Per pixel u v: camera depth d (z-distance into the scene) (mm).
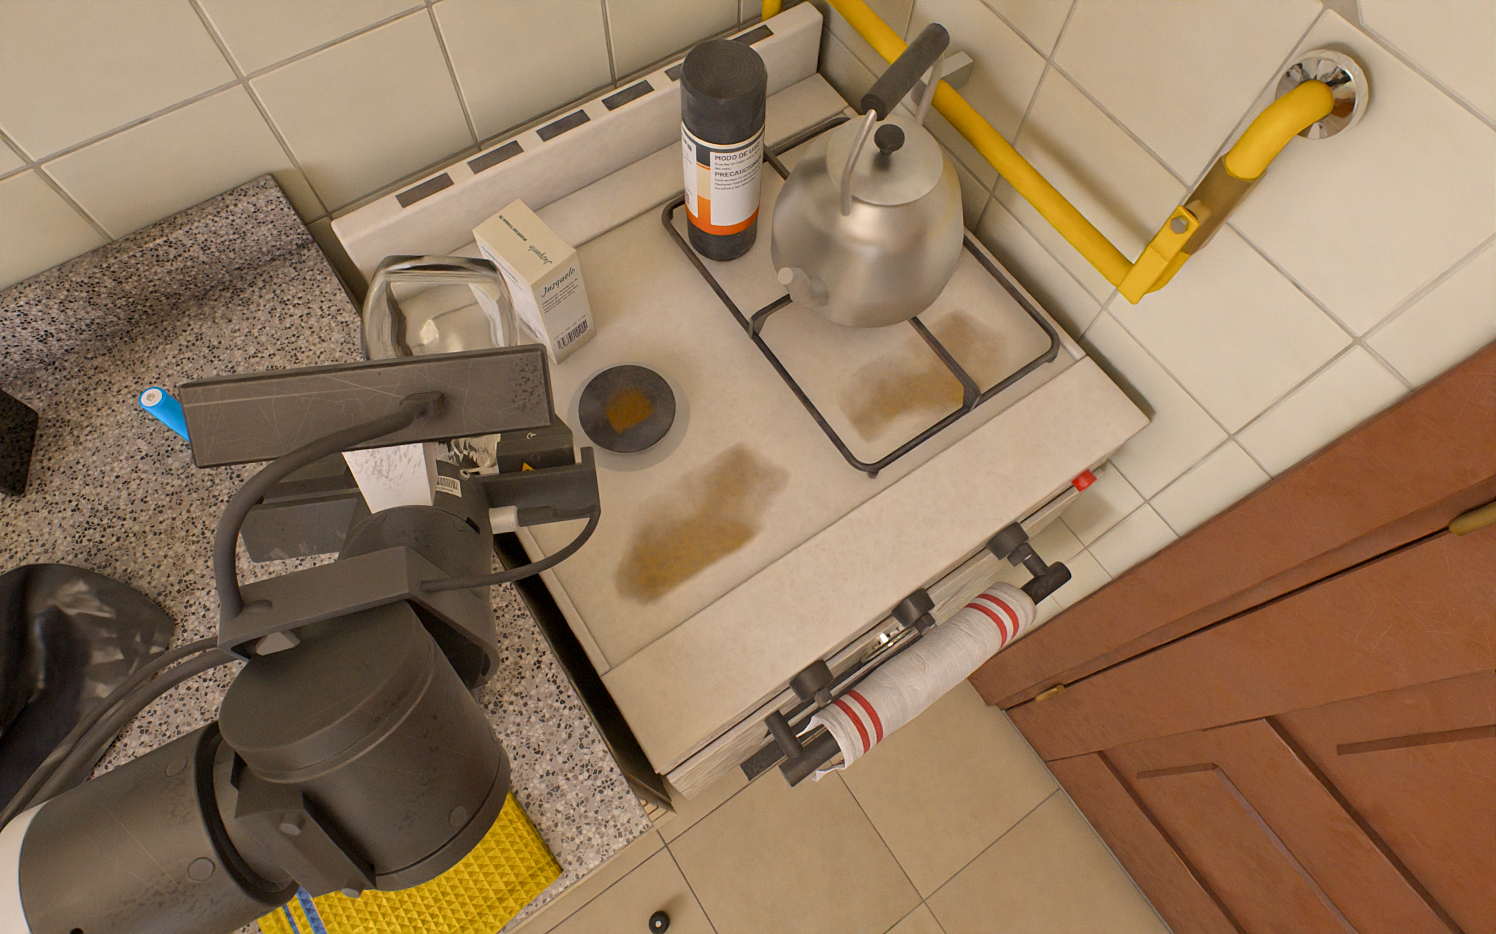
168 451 673
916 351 781
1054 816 1410
